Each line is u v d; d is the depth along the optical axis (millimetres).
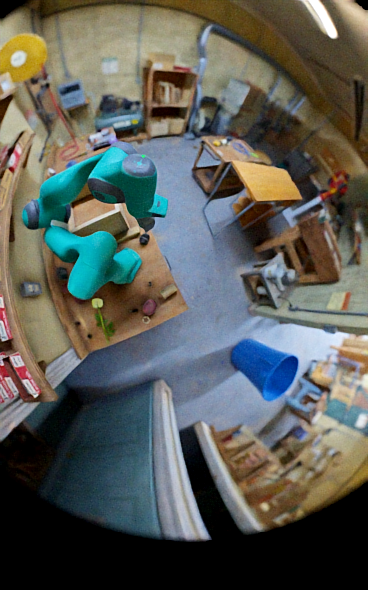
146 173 221
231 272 1799
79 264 310
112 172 211
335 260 860
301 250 1429
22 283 304
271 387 866
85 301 577
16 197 333
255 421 1051
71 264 607
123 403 748
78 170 272
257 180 1048
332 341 2014
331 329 546
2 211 175
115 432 360
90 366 983
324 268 979
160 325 1394
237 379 1340
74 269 305
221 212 2042
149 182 239
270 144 3766
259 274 1425
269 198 1015
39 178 556
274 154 3524
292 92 1739
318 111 2247
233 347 1493
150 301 633
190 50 770
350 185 2136
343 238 1453
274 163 3233
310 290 1140
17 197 341
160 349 1299
